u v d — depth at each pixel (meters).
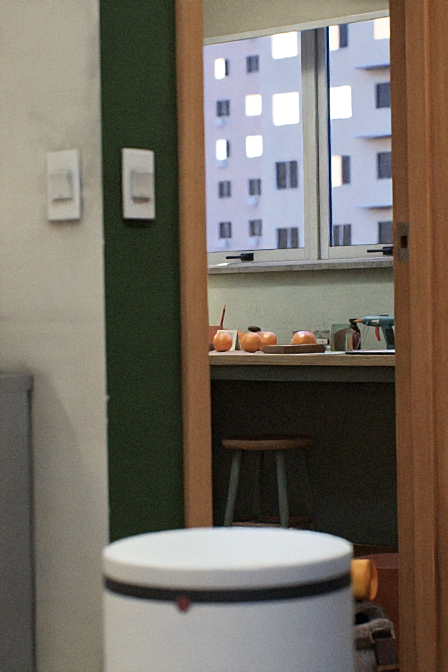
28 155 2.843
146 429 2.813
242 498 6.090
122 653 1.938
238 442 5.356
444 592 3.597
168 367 2.858
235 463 5.422
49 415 2.823
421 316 3.602
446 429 3.585
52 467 2.821
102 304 2.738
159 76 2.845
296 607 1.893
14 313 2.873
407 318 3.640
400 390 3.656
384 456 5.684
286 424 5.953
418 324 3.607
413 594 3.644
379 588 3.816
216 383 6.159
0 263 2.894
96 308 2.747
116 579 1.947
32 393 2.849
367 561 3.399
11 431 2.804
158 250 2.840
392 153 3.664
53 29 2.799
